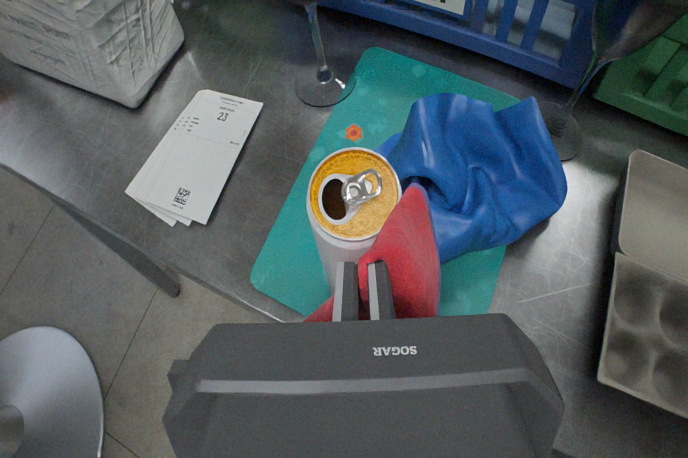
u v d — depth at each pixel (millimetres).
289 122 442
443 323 117
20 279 1276
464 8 412
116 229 406
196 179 416
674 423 303
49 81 503
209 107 453
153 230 403
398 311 196
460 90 441
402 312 194
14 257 1311
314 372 104
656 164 357
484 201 337
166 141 443
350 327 118
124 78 426
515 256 370
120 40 404
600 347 332
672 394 307
